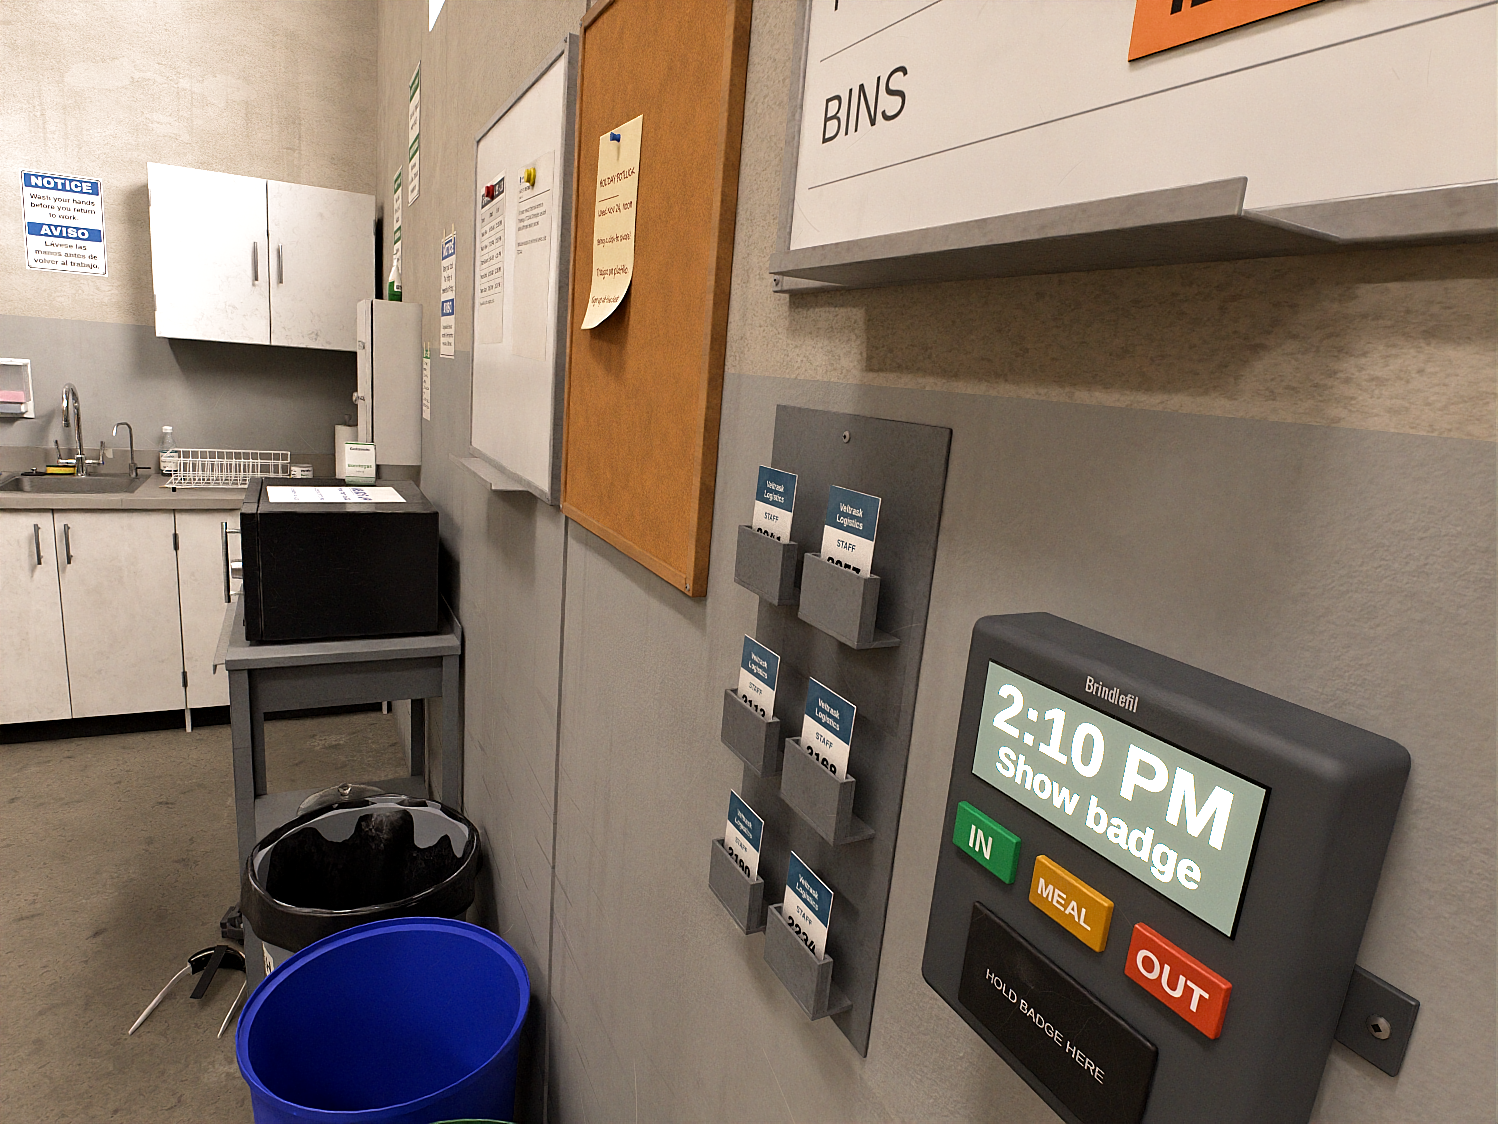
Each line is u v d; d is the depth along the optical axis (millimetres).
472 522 1813
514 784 1520
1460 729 272
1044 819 364
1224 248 312
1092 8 376
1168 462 364
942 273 448
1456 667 273
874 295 545
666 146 806
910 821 527
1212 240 300
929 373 500
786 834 657
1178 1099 310
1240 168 320
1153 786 316
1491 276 262
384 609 1891
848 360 572
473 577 1820
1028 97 411
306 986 1345
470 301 1772
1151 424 371
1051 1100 365
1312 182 297
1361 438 296
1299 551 316
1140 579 378
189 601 3134
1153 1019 319
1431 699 280
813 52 577
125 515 2982
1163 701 314
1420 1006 284
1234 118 321
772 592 599
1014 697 377
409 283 2685
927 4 473
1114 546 389
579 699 1148
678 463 800
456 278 1916
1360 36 281
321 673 1844
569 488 1120
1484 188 250
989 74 433
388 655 1854
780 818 665
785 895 611
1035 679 367
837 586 527
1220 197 264
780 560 588
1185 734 305
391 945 1434
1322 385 307
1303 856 270
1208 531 349
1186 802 304
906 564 519
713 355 728
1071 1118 355
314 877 1740
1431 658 279
